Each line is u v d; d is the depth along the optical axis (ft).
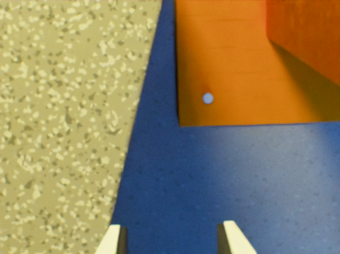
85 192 1.339
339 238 4.540
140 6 1.272
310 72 4.282
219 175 4.440
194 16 4.201
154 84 4.317
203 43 4.234
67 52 1.286
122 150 1.324
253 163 4.429
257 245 4.538
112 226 0.698
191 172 4.432
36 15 1.272
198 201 4.471
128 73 1.296
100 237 1.357
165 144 4.393
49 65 1.290
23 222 1.348
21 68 1.290
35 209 1.343
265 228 4.516
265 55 4.256
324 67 2.765
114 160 1.328
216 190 4.459
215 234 4.517
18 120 1.309
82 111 1.308
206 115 4.321
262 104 4.315
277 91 4.301
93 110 1.308
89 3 1.269
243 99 4.306
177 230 4.506
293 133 4.397
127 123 1.314
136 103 1.309
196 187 4.452
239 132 4.388
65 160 1.326
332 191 4.477
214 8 4.194
